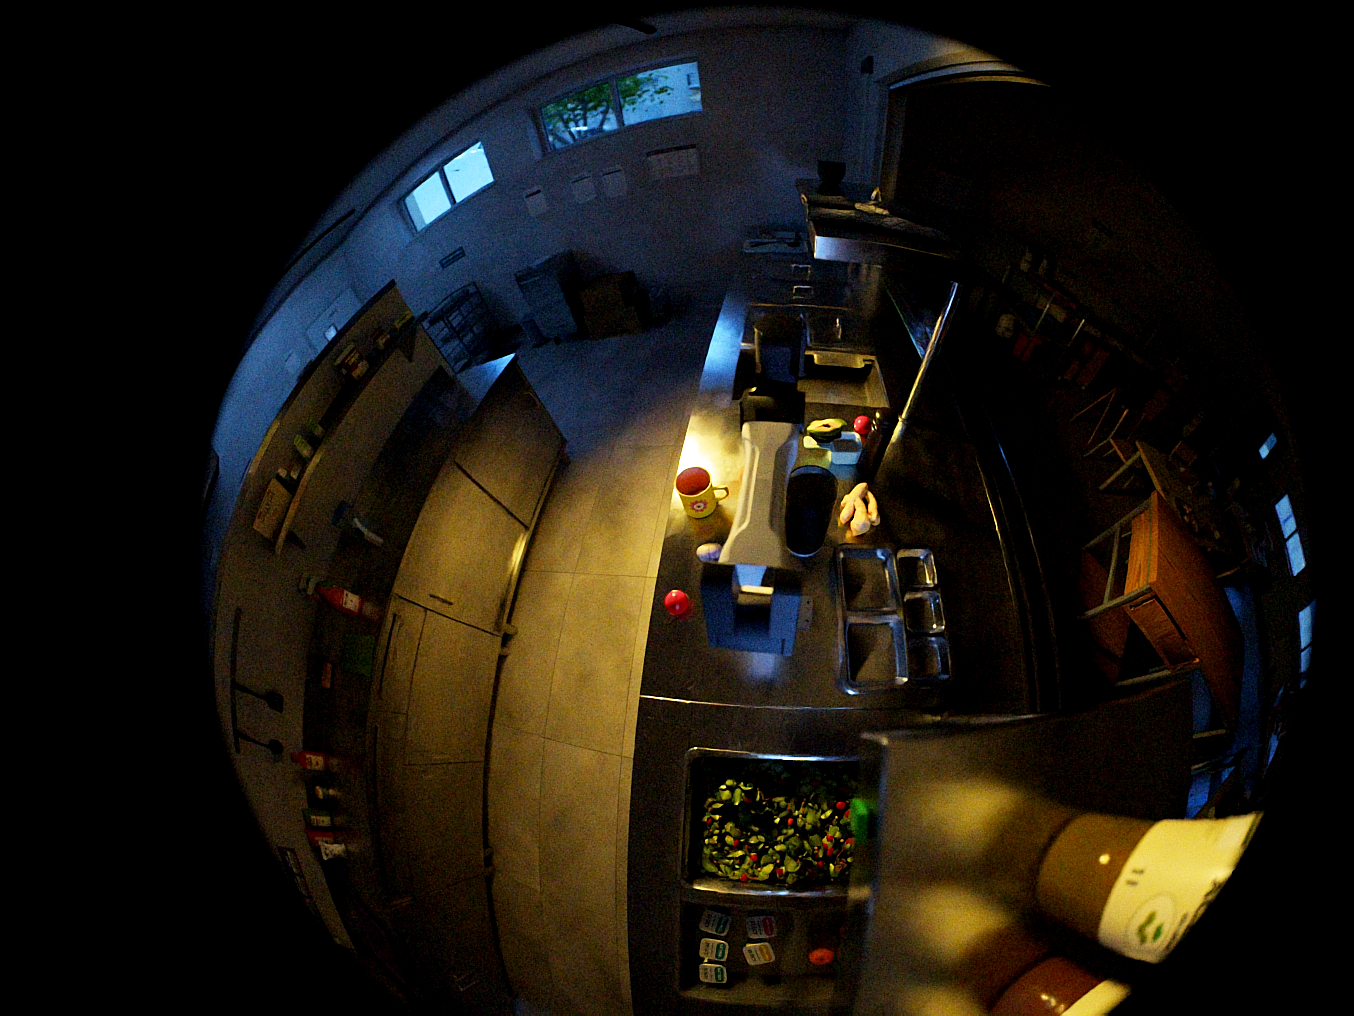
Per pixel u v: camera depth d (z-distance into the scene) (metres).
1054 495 1.838
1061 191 0.875
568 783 1.312
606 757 1.368
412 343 0.901
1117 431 2.160
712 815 0.602
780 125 1.131
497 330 2.624
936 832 0.140
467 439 1.125
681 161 1.426
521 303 2.491
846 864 0.551
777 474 0.336
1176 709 0.137
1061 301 1.471
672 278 2.502
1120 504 1.809
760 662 0.683
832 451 0.821
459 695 1.116
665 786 0.590
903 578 0.740
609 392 2.320
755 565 0.297
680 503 0.838
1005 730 0.160
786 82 0.729
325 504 0.688
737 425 0.936
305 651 0.567
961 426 0.926
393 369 0.908
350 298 1.213
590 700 1.472
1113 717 0.150
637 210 1.817
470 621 1.250
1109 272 1.316
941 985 0.091
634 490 1.925
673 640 0.706
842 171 0.840
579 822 1.237
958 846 0.135
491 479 1.322
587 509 1.892
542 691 1.488
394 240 1.061
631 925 0.458
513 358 1.259
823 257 0.514
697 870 0.561
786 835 0.584
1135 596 0.673
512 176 1.152
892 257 0.487
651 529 1.816
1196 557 0.591
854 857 0.172
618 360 2.499
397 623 0.800
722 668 0.681
